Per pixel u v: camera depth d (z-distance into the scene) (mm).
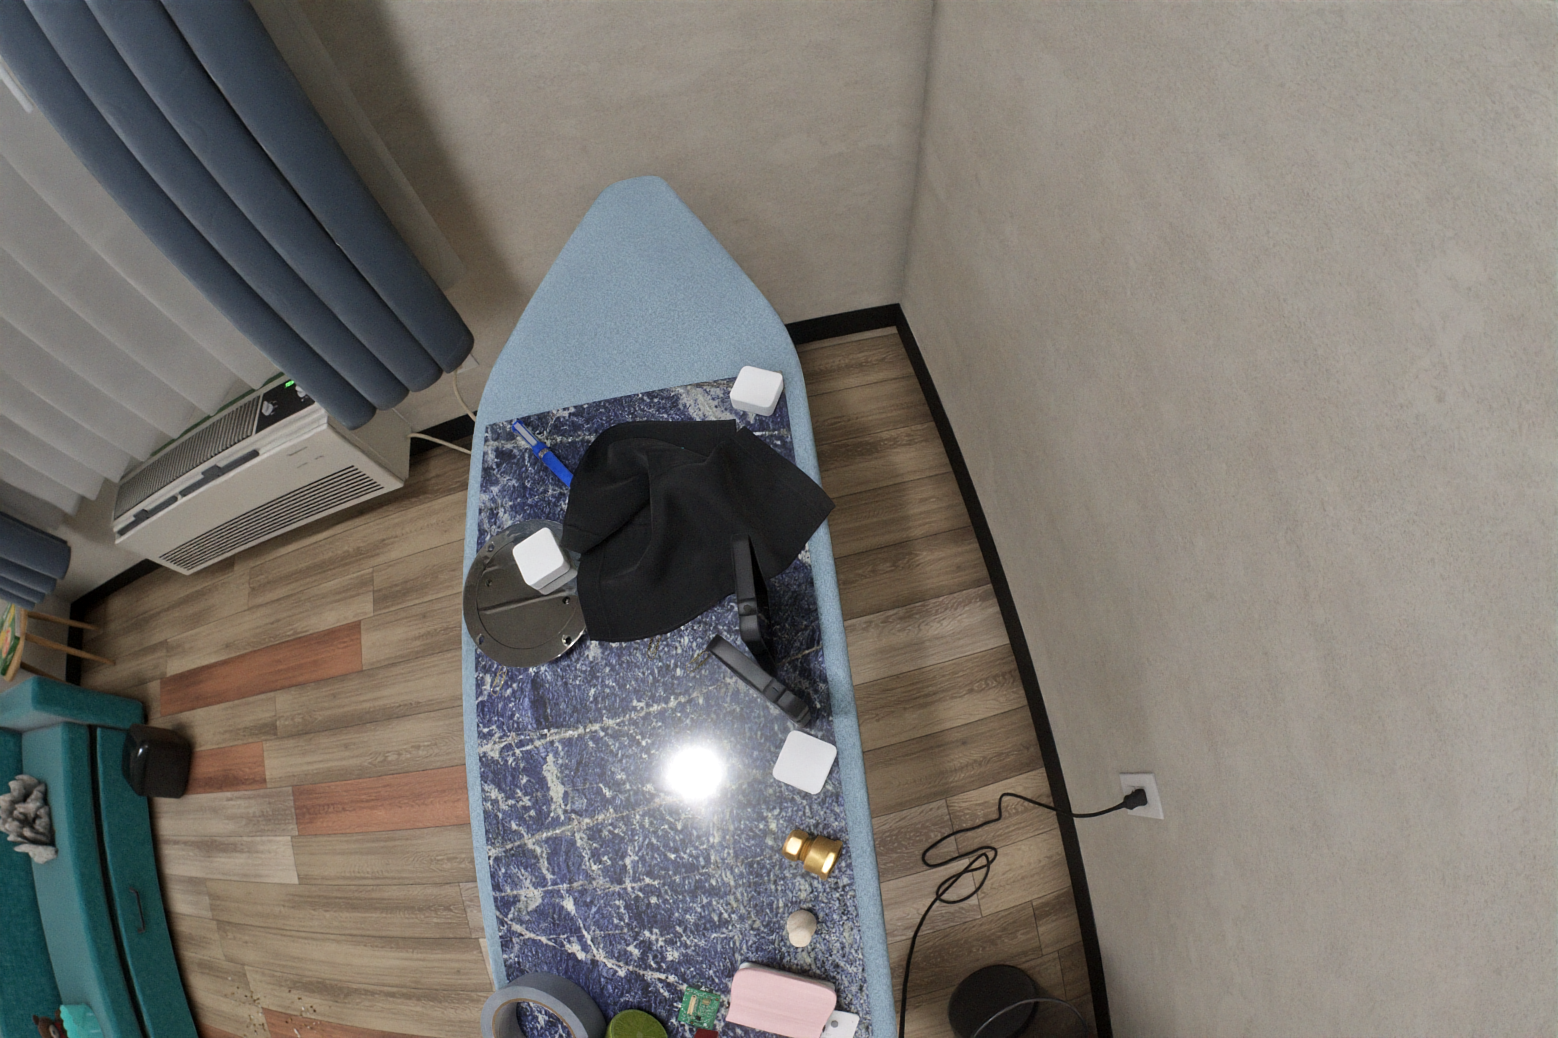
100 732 1179
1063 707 1149
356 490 1393
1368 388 325
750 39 790
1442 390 249
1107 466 805
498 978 461
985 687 1370
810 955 459
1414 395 278
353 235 607
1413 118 174
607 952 467
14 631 998
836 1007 442
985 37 668
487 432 634
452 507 1605
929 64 875
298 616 1541
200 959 1180
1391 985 286
